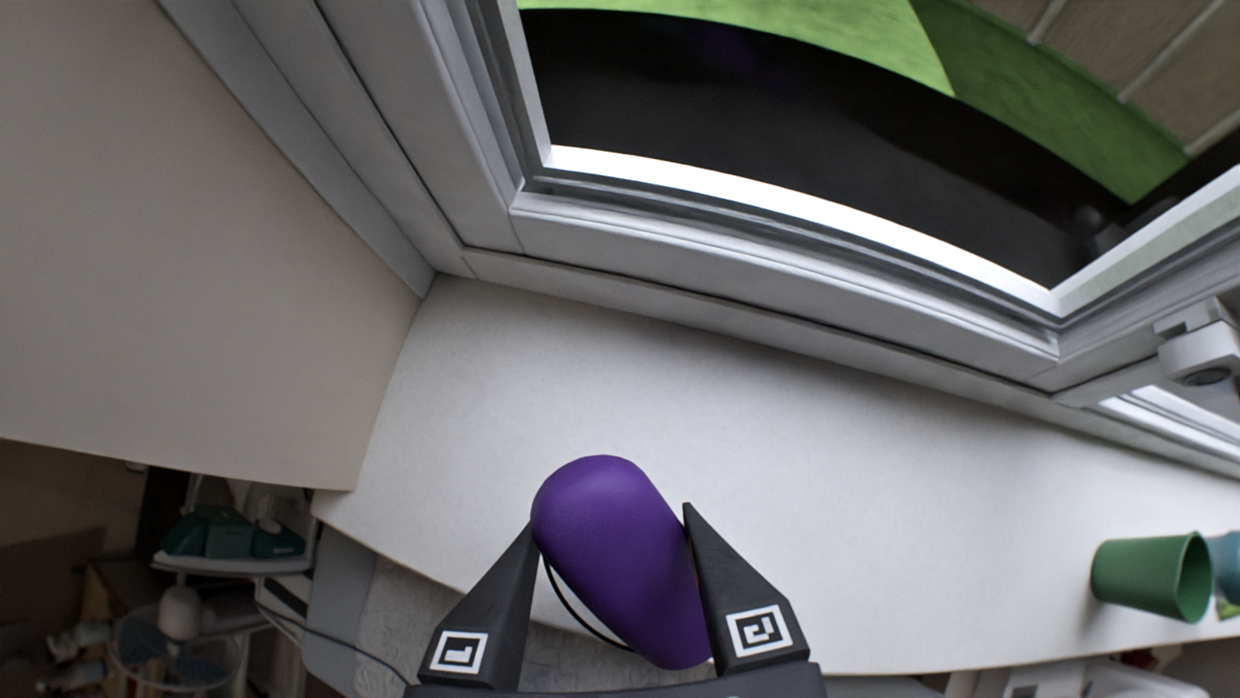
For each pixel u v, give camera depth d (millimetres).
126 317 105
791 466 309
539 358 349
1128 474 258
